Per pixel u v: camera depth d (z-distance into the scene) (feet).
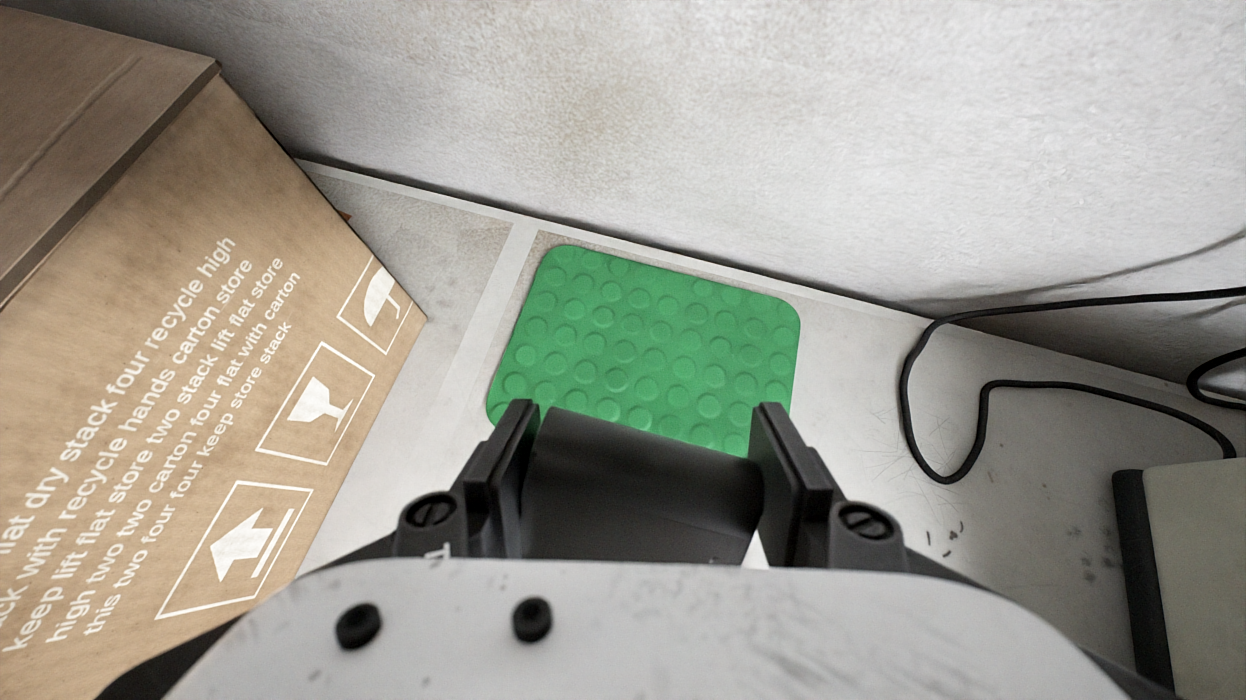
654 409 1.164
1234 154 0.755
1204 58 0.651
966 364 1.260
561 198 1.372
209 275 0.614
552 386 1.175
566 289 1.285
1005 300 1.251
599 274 1.308
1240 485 0.876
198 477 0.685
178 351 0.602
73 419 0.506
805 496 0.290
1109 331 1.249
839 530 0.263
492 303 1.268
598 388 1.179
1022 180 0.911
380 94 1.174
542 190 1.361
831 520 0.271
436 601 0.167
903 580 0.174
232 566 0.802
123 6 1.124
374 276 0.958
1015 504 1.120
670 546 0.348
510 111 1.111
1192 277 1.008
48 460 0.493
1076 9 0.643
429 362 1.195
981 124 0.832
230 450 0.729
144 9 1.115
